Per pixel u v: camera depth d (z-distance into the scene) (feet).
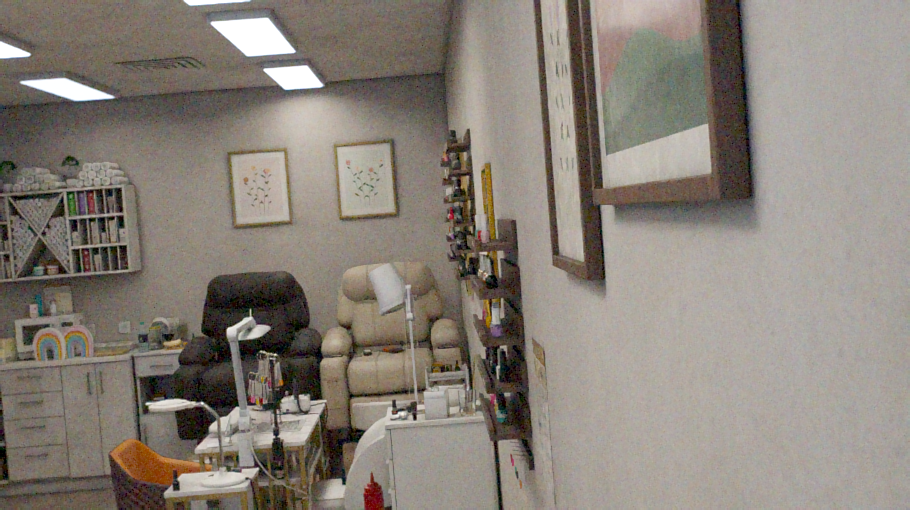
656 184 3.186
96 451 26.802
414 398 24.584
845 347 2.031
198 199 28.553
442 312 26.659
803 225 2.206
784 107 2.265
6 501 26.478
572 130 5.109
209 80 26.501
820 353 2.166
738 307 2.723
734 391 2.821
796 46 2.166
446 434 15.386
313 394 24.599
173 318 28.606
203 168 28.531
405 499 15.402
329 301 28.703
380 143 28.562
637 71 3.510
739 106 2.513
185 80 26.174
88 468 26.811
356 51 23.705
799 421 2.326
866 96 1.847
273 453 16.453
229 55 22.898
